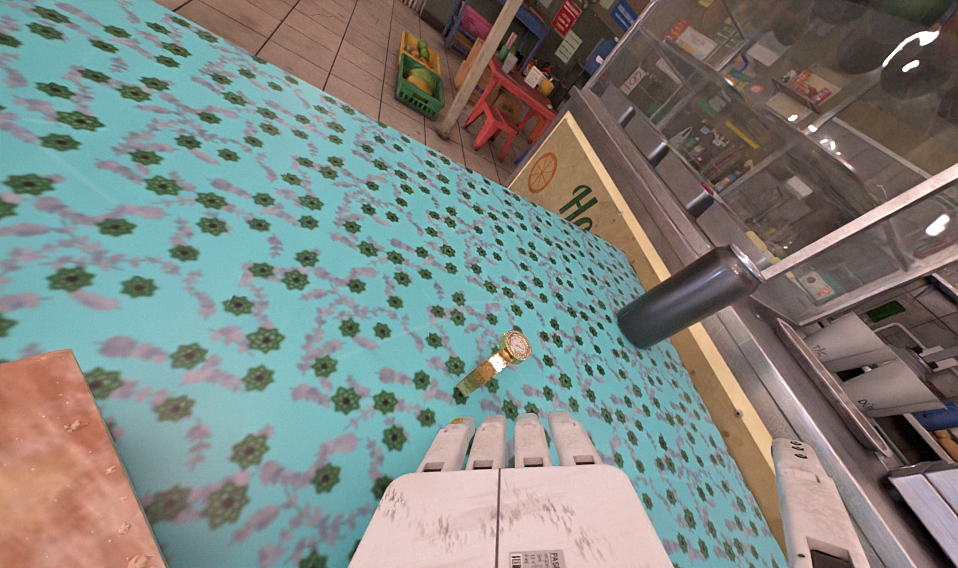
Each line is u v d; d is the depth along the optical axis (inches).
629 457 12.15
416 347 9.44
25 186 6.31
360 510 6.49
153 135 8.44
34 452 2.85
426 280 11.23
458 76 118.01
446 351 9.99
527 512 3.54
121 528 2.87
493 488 3.92
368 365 8.29
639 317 16.57
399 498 3.88
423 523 3.50
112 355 5.69
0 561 2.49
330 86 70.03
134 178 7.57
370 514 6.55
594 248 22.50
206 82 10.52
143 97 8.89
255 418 6.35
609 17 155.50
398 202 12.77
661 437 14.14
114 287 6.23
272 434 6.36
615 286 20.82
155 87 9.29
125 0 10.49
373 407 7.77
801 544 3.26
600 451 11.43
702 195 28.77
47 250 5.97
